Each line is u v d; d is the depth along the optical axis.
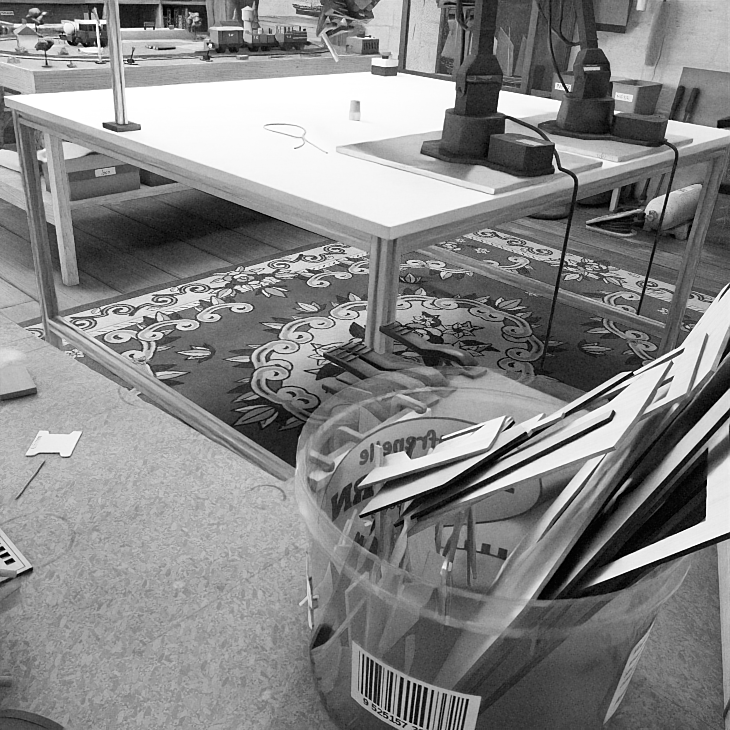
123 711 0.434
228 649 0.477
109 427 0.689
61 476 0.621
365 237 1.218
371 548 0.483
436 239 1.278
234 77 3.123
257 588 0.524
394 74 2.749
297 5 5.827
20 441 0.661
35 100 1.904
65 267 2.916
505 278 2.751
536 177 1.447
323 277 3.175
